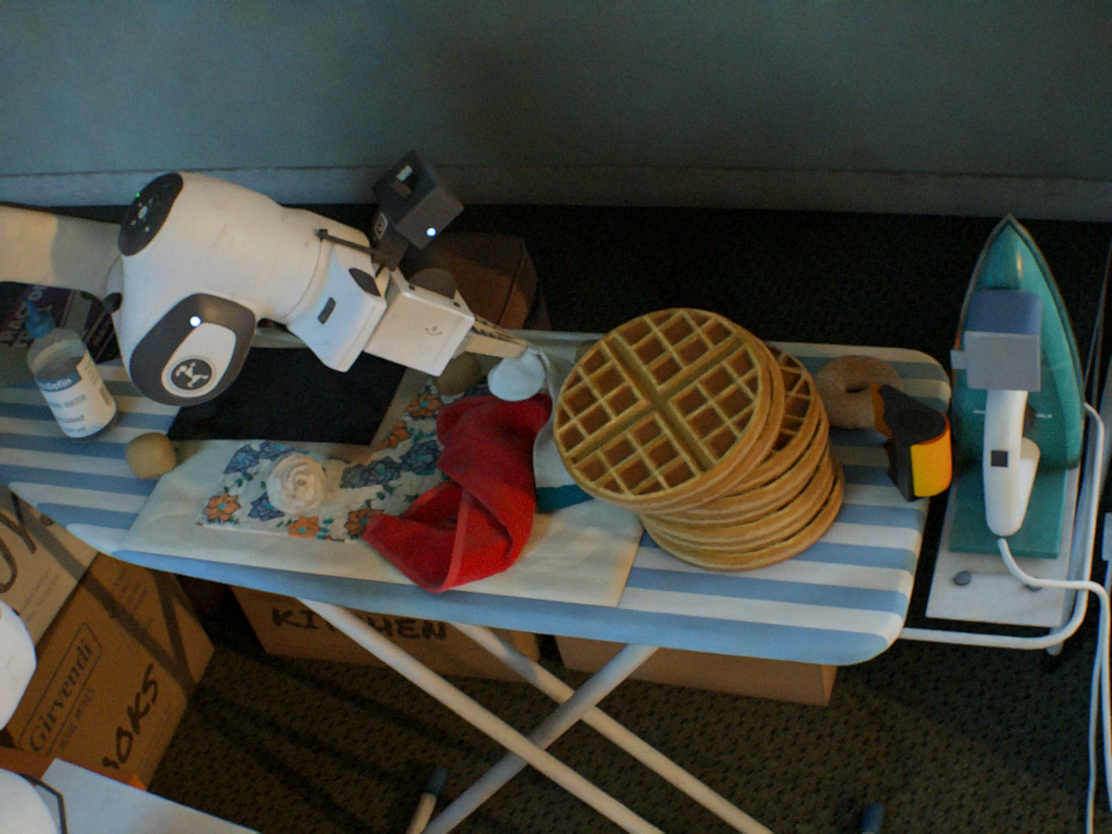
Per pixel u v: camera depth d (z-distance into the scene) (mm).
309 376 1597
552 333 1572
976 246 2846
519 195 3234
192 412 1601
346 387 1571
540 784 2203
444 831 2018
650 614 1282
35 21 3309
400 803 2229
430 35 3028
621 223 3130
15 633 1094
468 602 1335
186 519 1487
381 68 3123
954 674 2179
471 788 1926
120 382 1674
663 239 3062
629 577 1316
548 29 2934
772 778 2124
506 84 3058
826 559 1283
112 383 1676
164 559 1460
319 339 1176
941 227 2908
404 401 1537
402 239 1215
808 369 1452
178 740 2402
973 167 2848
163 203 1114
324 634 2405
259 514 1466
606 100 3011
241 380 1621
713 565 1294
